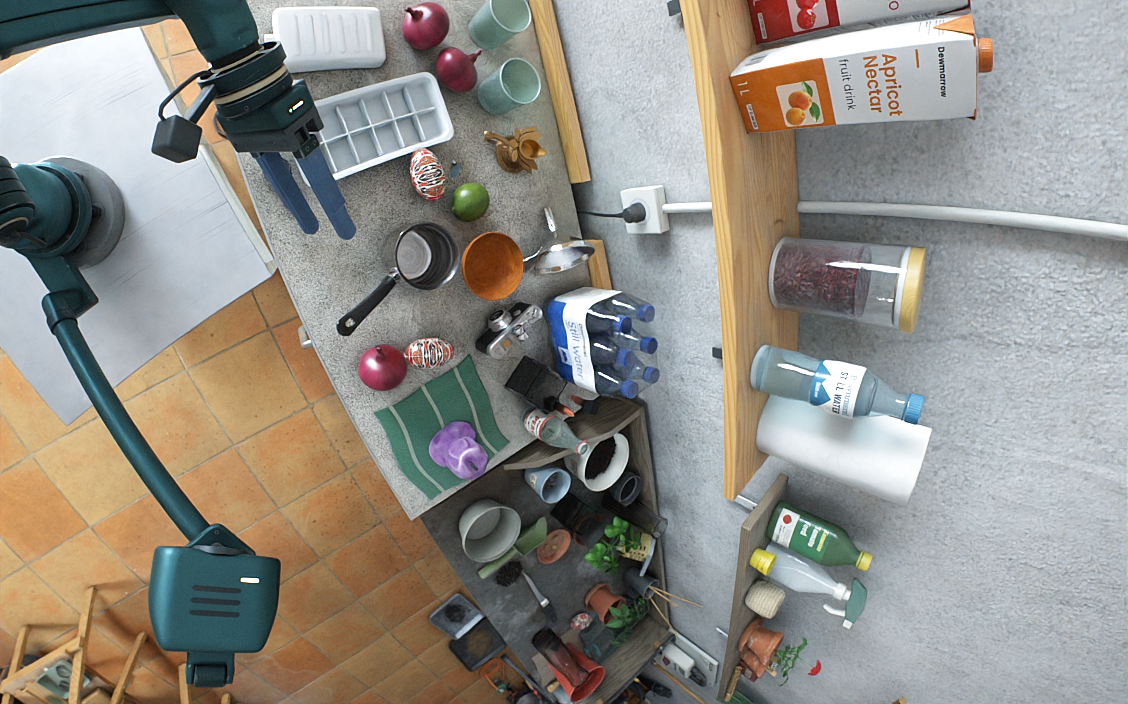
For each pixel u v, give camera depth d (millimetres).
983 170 304
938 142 330
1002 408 375
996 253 326
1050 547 348
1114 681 259
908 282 337
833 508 669
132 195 372
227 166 995
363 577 1608
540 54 678
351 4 457
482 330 749
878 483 421
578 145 746
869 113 273
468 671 2172
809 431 494
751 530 642
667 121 605
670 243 725
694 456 947
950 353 413
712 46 313
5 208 175
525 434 872
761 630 880
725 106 343
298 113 242
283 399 1276
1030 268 300
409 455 702
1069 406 301
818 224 495
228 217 465
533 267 742
